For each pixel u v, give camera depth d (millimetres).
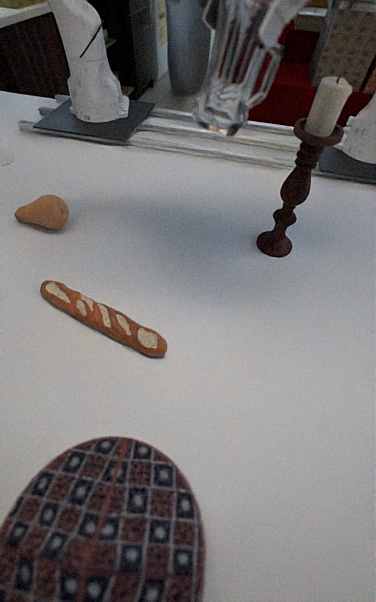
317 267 540
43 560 205
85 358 408
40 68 1583
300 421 368
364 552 293
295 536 298
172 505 243
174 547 225
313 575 281
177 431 355
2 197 628
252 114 1534
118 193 656
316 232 604
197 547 230
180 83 3155
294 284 511
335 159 754
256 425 363
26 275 496
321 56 1312
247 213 632
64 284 461
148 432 352
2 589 211
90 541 210
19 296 468
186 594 212
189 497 255
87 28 672
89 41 691
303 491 322
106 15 2469
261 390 391
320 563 286
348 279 525
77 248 541
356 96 1377
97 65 733
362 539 299
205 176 718
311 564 286
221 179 713
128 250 544
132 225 589
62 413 361
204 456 339
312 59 1532
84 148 779
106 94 787
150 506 236
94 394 378
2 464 325
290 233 597
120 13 2437
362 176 710
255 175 733
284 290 502
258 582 276
